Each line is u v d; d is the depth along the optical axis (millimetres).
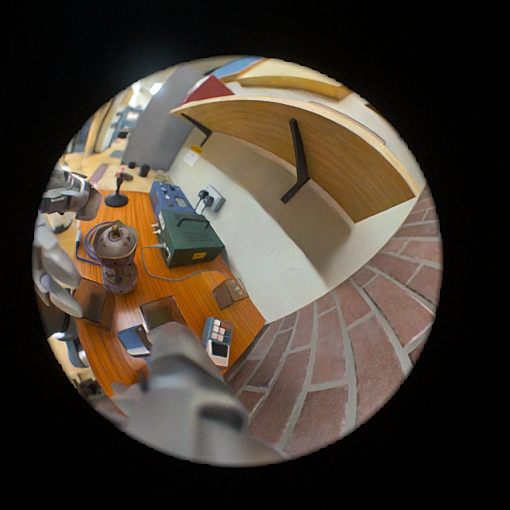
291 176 345
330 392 61
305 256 376
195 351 66
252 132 259
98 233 112
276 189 389
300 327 290
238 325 380
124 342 130
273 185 392
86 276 140
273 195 401
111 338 126
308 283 381
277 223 414
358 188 130
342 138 68
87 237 171
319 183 275
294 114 87
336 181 185
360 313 144
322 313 268
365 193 119
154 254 336
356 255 270
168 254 316
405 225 113
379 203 97
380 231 200
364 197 130
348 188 162
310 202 332
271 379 161
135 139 360
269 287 472
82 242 153
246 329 388
